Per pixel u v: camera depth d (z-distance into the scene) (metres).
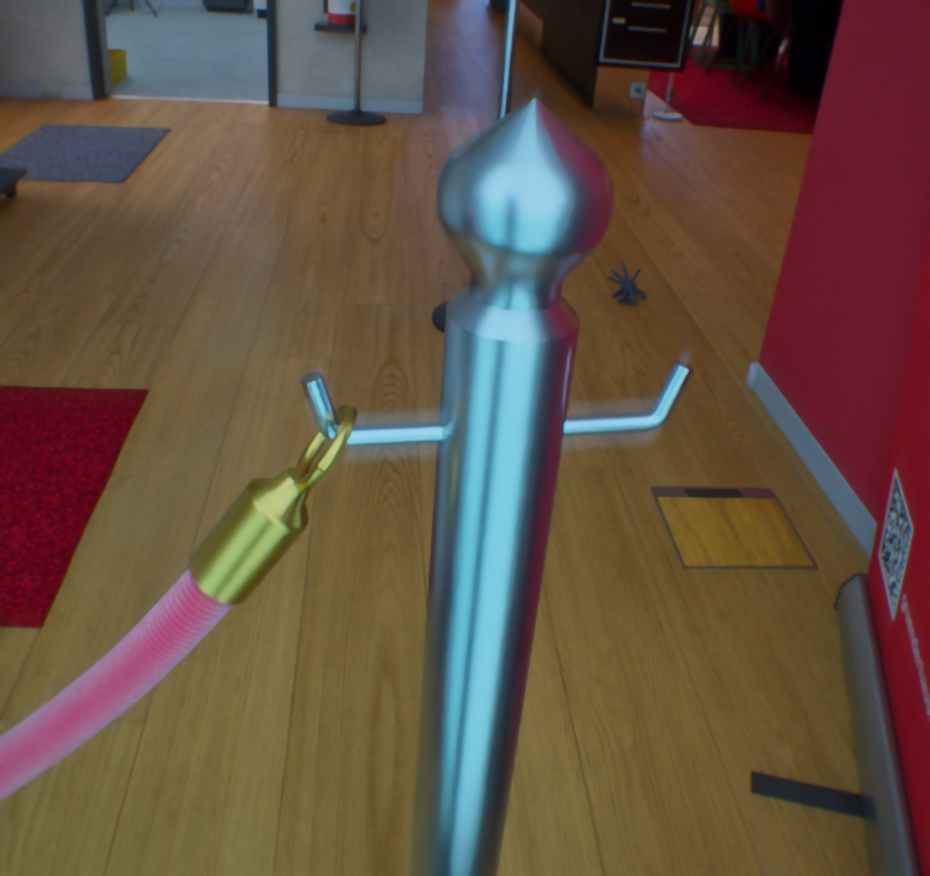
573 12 5.425
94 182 3.516
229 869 1.128
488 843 0.473
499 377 0.330
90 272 2.741
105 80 4.793
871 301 1.806
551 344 0.327
